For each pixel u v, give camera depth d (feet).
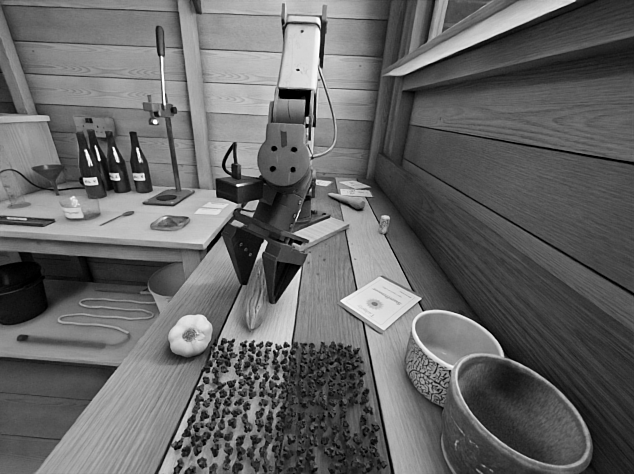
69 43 3.757
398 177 2.850
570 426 0.643
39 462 2.977
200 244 2.657
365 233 2.249
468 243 1.491
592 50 0.996
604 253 1.007
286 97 1.416
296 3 3.424
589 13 0.963
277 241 1.164
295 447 0.807
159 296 3.530
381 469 0.767
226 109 3.983
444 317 1.072
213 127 4.097
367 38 3.533
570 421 0.647
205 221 3.151
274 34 3.571
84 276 5.214
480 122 1.841
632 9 0.828
